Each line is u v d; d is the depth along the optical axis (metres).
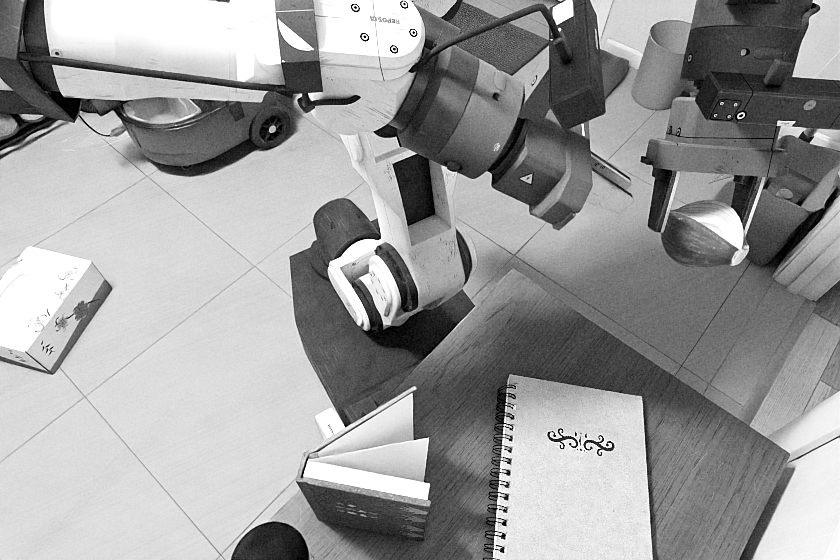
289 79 0.377
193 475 1.439
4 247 1.840
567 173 0.442
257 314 1.712
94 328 1.676
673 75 2.137
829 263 1.645
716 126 0.492
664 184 0.524
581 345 0.711
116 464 1.452
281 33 0.358
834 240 1.604
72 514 1.381
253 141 2.047
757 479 0.620
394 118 0.439
